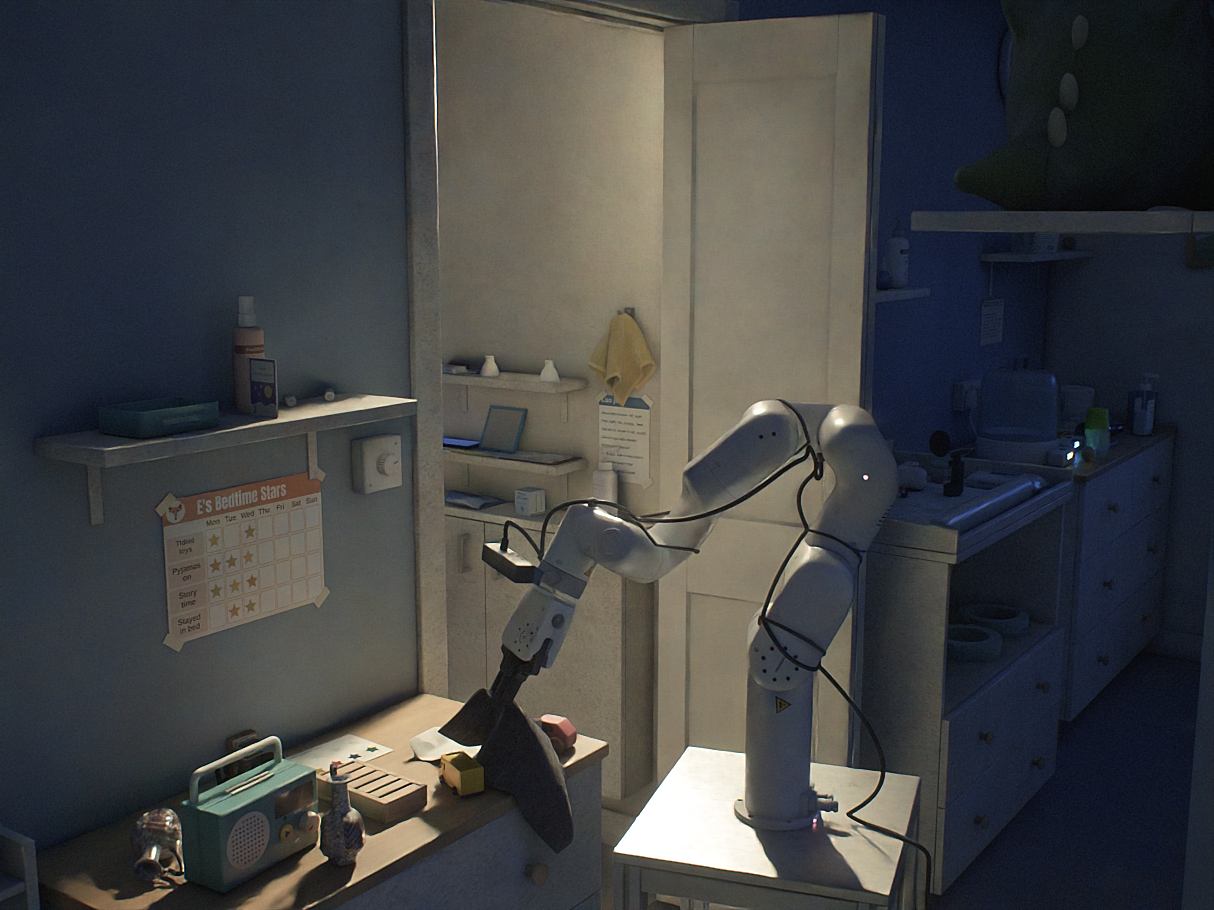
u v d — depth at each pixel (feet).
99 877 5.590
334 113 6.828
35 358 5.623
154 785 6.340
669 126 9.432
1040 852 11.322
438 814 6.177
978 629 11.512
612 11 8.695
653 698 11.011
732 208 9.333
